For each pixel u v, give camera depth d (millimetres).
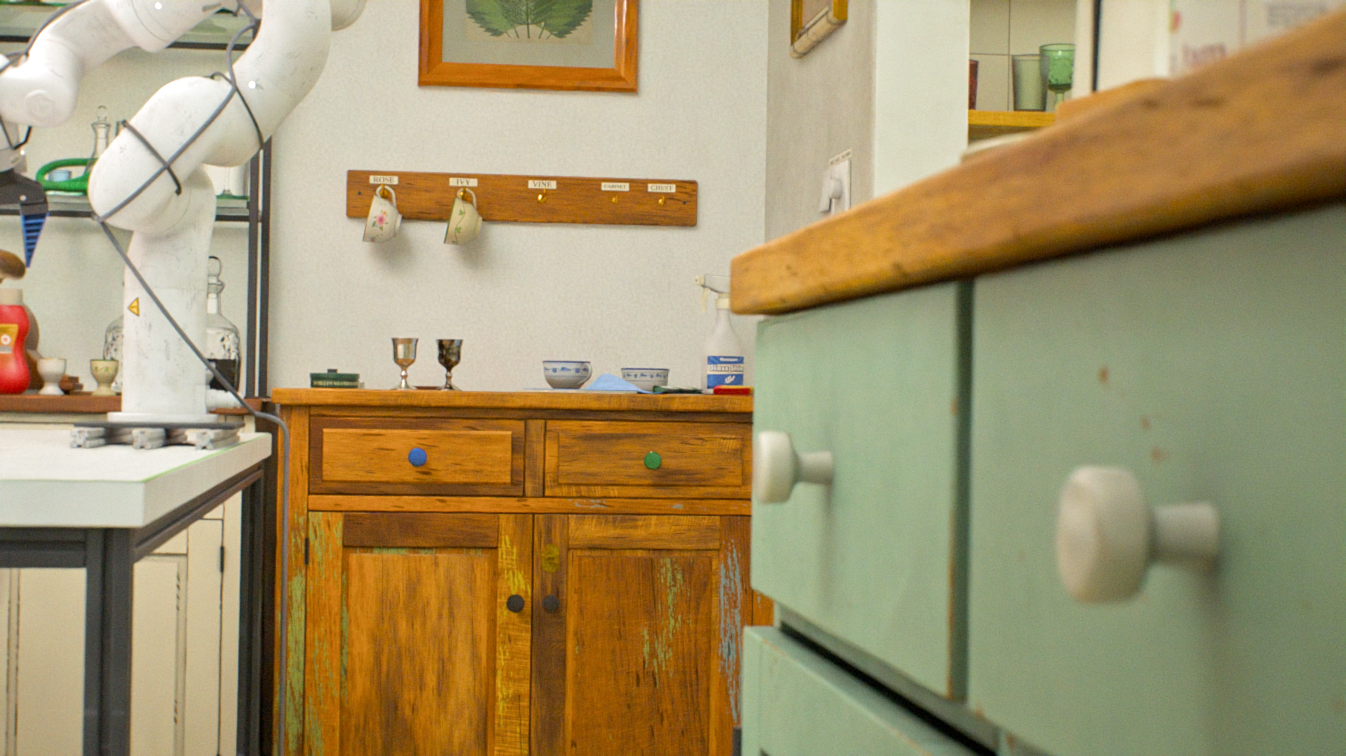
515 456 3632
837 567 970
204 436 2292
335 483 3594
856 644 927
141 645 3621
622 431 3654
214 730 3635
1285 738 476
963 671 772
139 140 2376
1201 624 528
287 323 4014
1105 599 514
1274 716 483
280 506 3583
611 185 4073
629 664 3653
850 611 940
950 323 777
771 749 1124
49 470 1684
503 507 3629
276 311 4012
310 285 4020
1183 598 540
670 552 3670
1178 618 543
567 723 3646
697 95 4114
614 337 4090
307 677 3585
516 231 4069
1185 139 512
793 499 1082
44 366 3620
